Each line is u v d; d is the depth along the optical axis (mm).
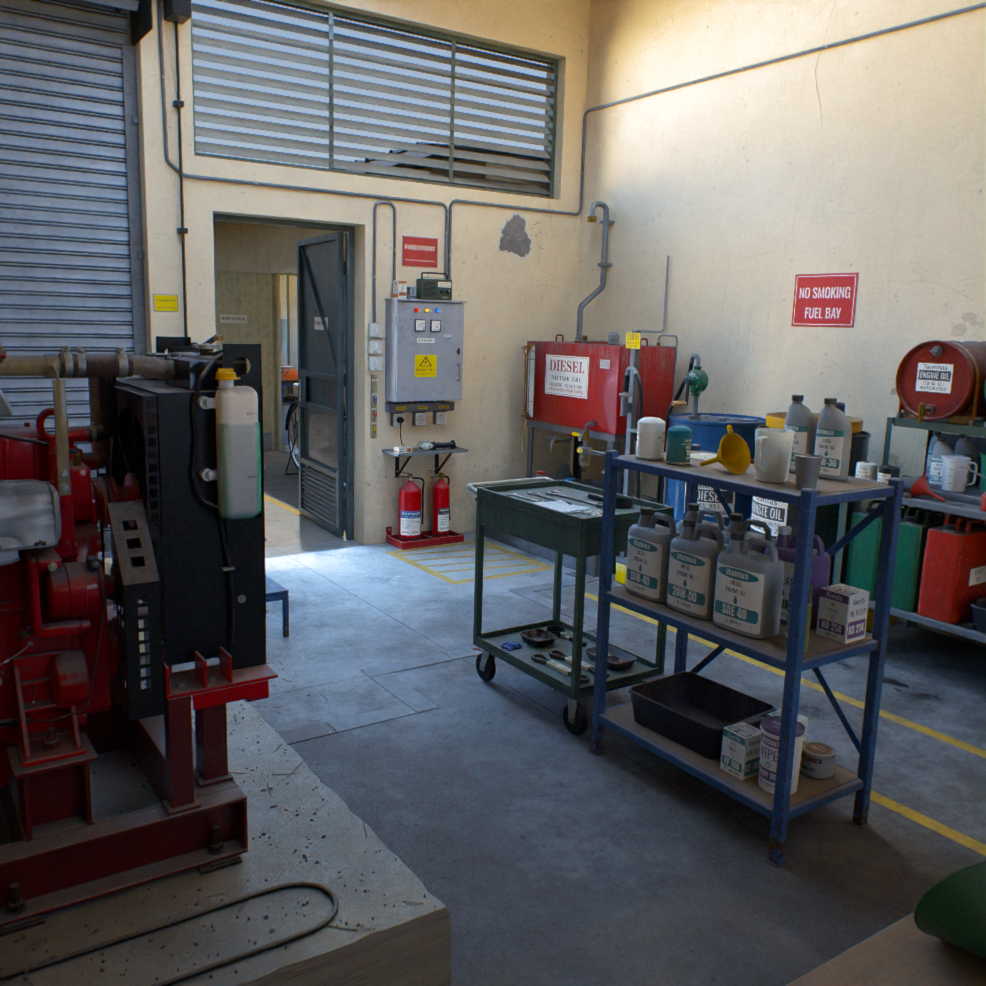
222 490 2139
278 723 3550
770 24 5425
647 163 6347
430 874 2611
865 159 4984
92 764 2725
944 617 4044
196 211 5410
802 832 2883
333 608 4971
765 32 5459
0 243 4992
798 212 5363
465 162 6924
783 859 2709
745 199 5674
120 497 2318
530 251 6766
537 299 6873
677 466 3001
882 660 2833
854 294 5098
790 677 2604
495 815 2932
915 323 4818
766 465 2721
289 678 3994
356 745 3386
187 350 2577
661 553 3099
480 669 4026
